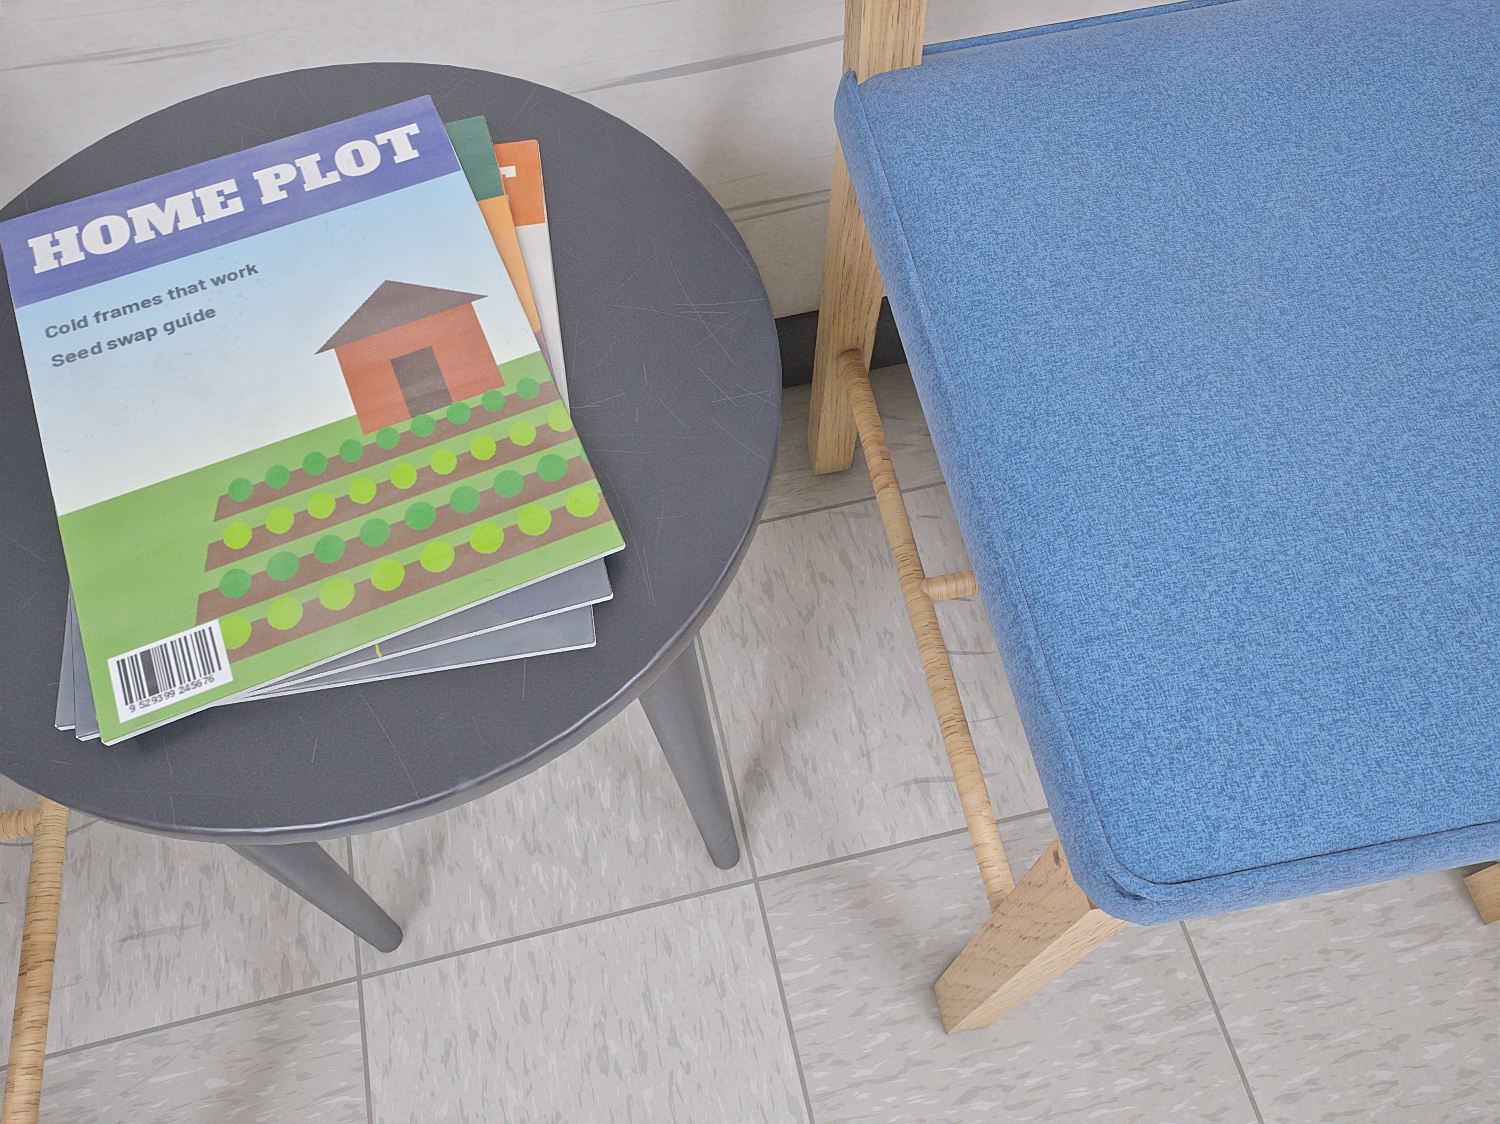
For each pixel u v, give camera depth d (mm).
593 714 457
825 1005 880
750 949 898
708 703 985
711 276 549
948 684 768
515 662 467
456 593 464
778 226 932
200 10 672
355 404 504
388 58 724
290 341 519
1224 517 501
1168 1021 871
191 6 669
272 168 563
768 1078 859
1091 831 459
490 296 528
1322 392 530
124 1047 879
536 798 953
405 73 611
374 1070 867
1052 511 509
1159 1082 853
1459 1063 856
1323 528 500
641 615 474
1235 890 450
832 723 975
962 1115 846
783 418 1107
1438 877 912
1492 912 884
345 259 539
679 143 835
